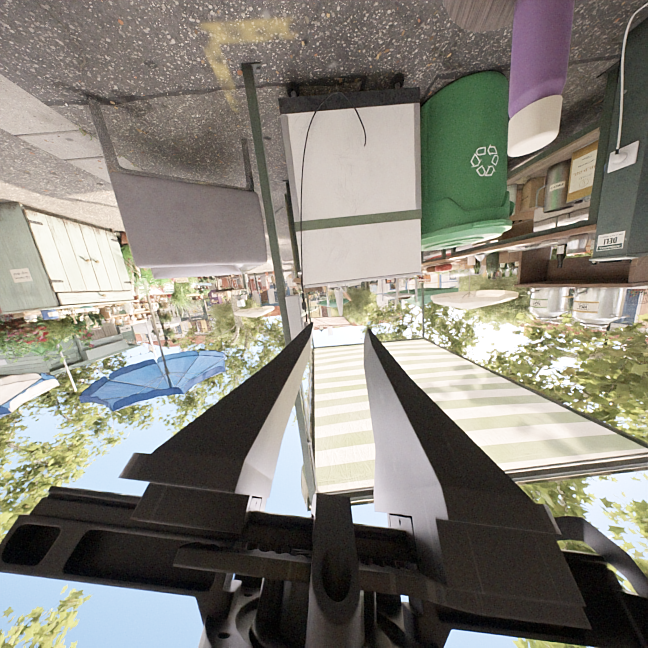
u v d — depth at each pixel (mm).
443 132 1056
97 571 54
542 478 1336
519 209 1902
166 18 667
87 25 662
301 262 1009
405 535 61
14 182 1377
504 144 1045
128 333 9096
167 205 1042
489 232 1098
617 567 58
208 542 56
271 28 723
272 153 1381
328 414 2152
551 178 1469
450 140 1045
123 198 956
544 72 328
